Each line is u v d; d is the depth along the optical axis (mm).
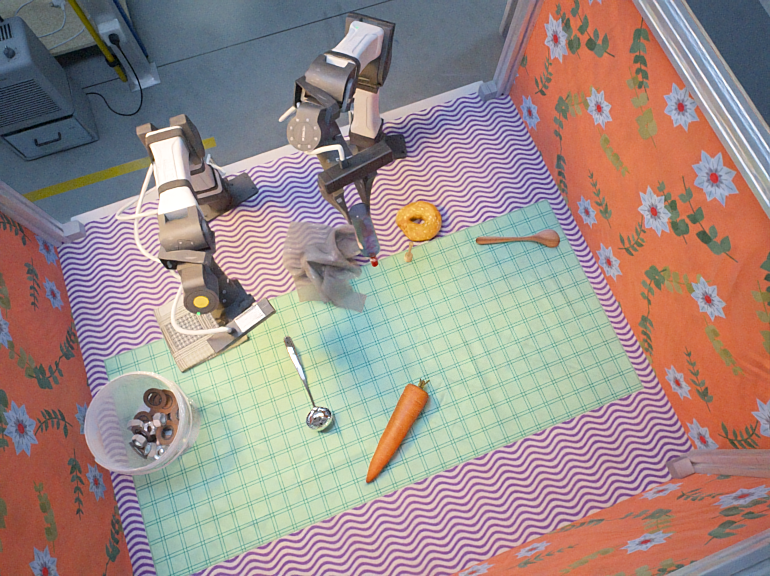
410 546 1253
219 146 2542
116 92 2622
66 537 1040
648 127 1073
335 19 2742
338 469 1299
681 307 1171
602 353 1377
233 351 1377
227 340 972
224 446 1313
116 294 1418
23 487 969
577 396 1347
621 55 1075
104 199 2466
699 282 1089
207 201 1364
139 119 2581
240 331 975
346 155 979
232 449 1311
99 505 1198
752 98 1476
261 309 984
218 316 1029
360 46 1016
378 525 1266
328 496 1282
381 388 1352
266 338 1386
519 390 1351
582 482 1293
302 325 1395
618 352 1378
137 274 1433
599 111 1205
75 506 1106
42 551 957
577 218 1461
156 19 2740
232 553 1248
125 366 1365
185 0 2772
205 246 956
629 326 1397
